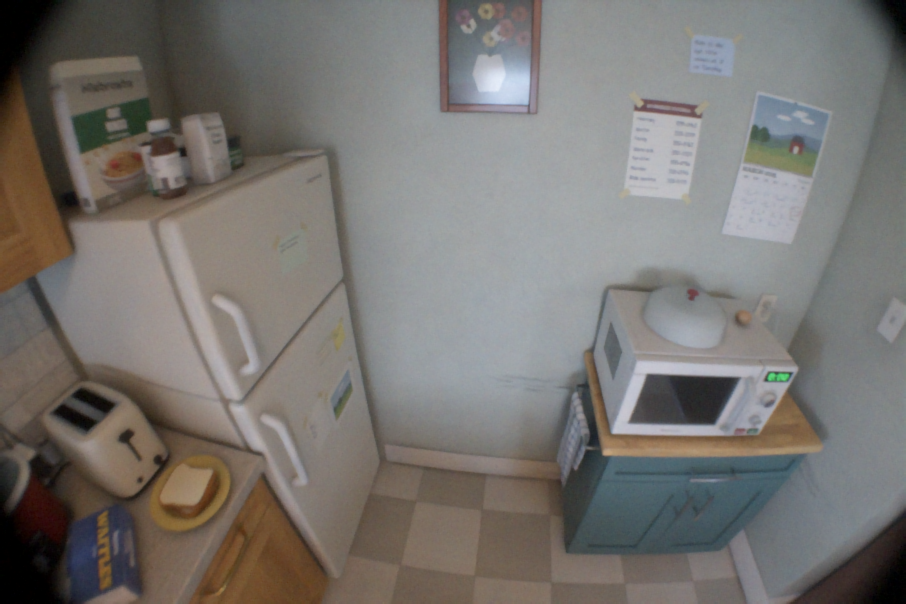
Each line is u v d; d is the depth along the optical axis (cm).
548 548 138.3
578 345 129.4
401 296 128.3
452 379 144.6
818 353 102.1
